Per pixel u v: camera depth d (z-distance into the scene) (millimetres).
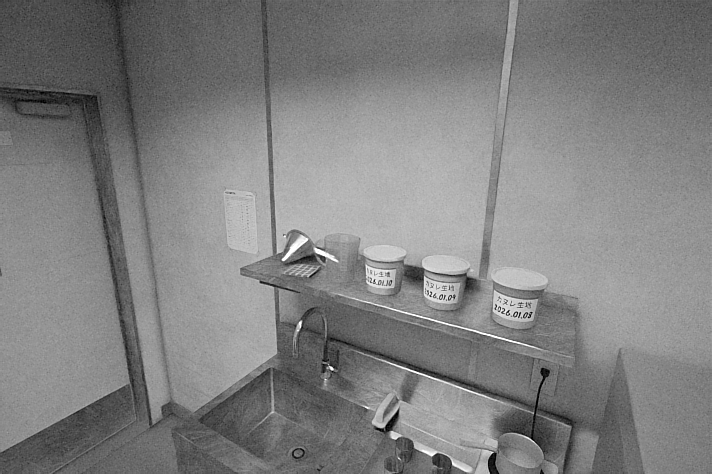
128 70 1937
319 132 1402
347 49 1268
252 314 1848
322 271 1363
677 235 919
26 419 1901
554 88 984
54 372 1979
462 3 1054
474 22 1049
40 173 1801
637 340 1012
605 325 1045
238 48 1518
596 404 1103
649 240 950
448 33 1090
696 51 830
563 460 1152
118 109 1947
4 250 1727
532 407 1194
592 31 917
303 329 1658
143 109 1944
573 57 949
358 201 1380
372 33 1210
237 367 2014
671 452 651
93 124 1917
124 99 1965
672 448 660
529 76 1008
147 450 2210
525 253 1114
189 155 1831
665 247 936
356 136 1324
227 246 1830
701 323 932
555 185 1033
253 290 1803
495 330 960
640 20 867
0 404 1799
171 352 2351
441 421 1330
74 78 1760
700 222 891
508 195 1103
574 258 1048
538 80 999
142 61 1860
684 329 953
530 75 1006
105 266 2124
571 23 935
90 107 1896
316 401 1530
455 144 1150
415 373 1369
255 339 1879
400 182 1275
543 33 970
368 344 1505
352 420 1446
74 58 1749
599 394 1093
